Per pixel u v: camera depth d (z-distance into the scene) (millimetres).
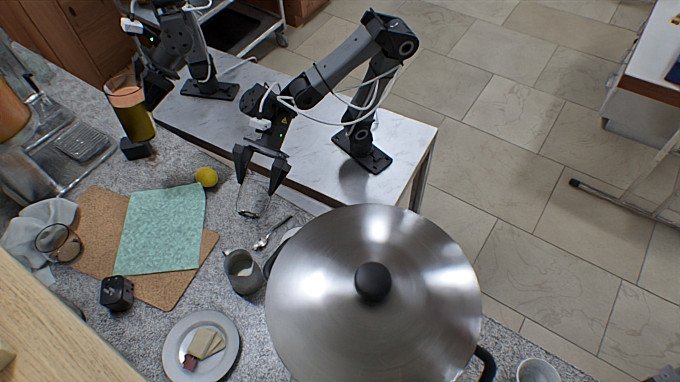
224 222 1129
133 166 1256
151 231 1113
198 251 1073
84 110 1405
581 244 2026
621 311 1835
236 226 1120
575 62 2780
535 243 2040
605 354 1737
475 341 477
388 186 1182
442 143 2429
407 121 1322
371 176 1205
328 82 974
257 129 951
